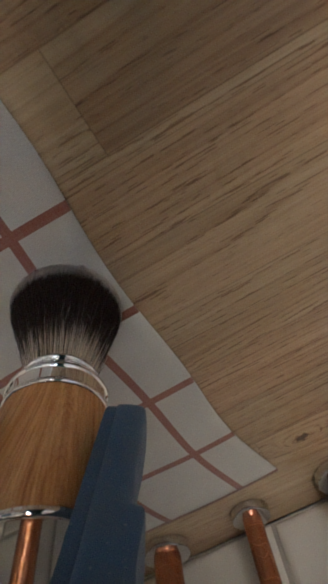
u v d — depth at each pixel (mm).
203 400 233
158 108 149
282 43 144
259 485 290
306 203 178
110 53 138
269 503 305
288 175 170
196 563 322
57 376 122
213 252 184
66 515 88
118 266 181
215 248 183
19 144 147
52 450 100
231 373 227
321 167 171
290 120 158
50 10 129
